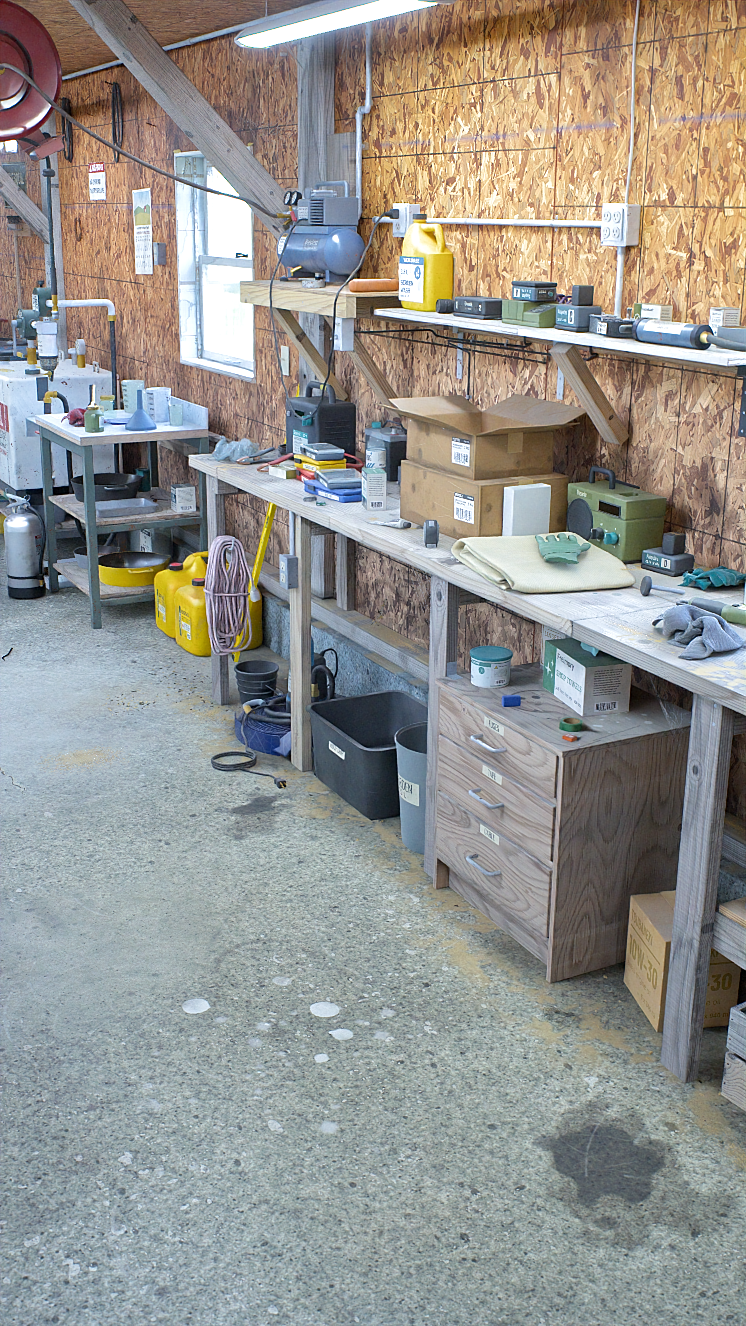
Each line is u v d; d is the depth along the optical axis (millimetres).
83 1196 2662
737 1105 2951
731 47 3257
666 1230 2586
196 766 4738
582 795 3293
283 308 4745
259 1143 2822
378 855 4096
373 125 4817
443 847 3805
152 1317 2369
